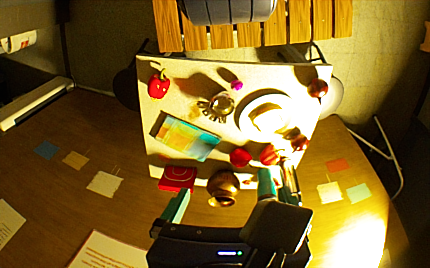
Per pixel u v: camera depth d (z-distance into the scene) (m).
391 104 1.107
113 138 1.098
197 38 0.514
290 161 0.607
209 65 0.626
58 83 1.606
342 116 1.252
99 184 0.713
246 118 0.621
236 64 0.607
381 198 0.351
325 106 0.847
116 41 1.527
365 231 0.226
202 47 0.516
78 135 1.059
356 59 1.155
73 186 0.653
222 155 0.689
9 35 0.959
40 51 1.780
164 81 0.622
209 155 0.701
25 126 0.984
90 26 1.557
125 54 1.532
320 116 0.860
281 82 0.587
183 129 0.683
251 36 0.485
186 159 0.729
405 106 1.056
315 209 0.499
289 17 0.456
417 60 0.967
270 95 0.586
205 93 0.648
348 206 0.428
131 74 1.033
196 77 0.643
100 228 0.456
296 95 0.584
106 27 1.523
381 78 1.113
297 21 0.453
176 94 0.671
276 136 0.611
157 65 0.663
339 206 0.455
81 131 1.106
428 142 0.616
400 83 1.056
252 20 0.247
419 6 0.895
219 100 0.605
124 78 1.049
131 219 0.542
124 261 0.315
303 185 0.676
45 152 0.822
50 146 0.886
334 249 0.229
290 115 0.592
